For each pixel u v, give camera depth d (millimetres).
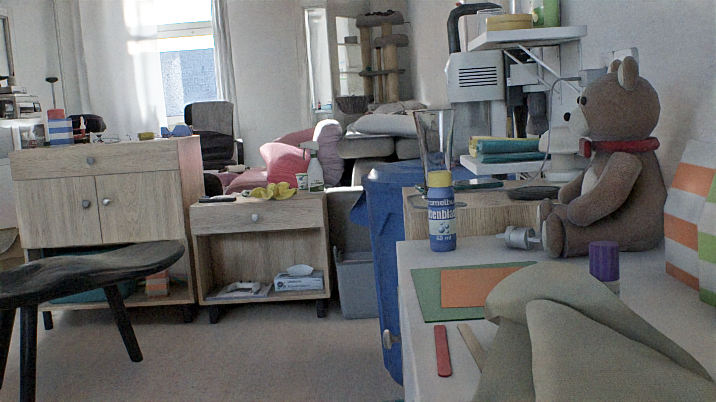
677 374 402
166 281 3277
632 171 798
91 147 3098
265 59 7902
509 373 486
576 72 1380
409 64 7875
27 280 2354
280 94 7954
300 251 3342
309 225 3085
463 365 523
